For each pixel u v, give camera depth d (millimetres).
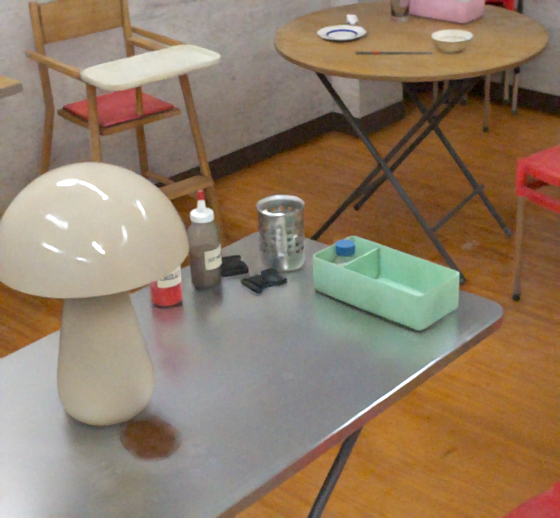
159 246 1845
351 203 4227
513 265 4143
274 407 2045
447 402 3406
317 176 4911
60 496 1849
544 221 4449
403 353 2187
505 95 5248
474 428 3288
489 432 3269
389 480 3096
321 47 3900
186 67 3751
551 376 3507
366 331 2263
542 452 3179
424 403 3406
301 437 1964
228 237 4427
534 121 5384
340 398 2063
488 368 3558
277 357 2191
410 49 3845
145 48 4073
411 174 4893
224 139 4901
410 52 3799
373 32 4031
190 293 2424
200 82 4718
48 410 2063
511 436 3248
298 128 5204
